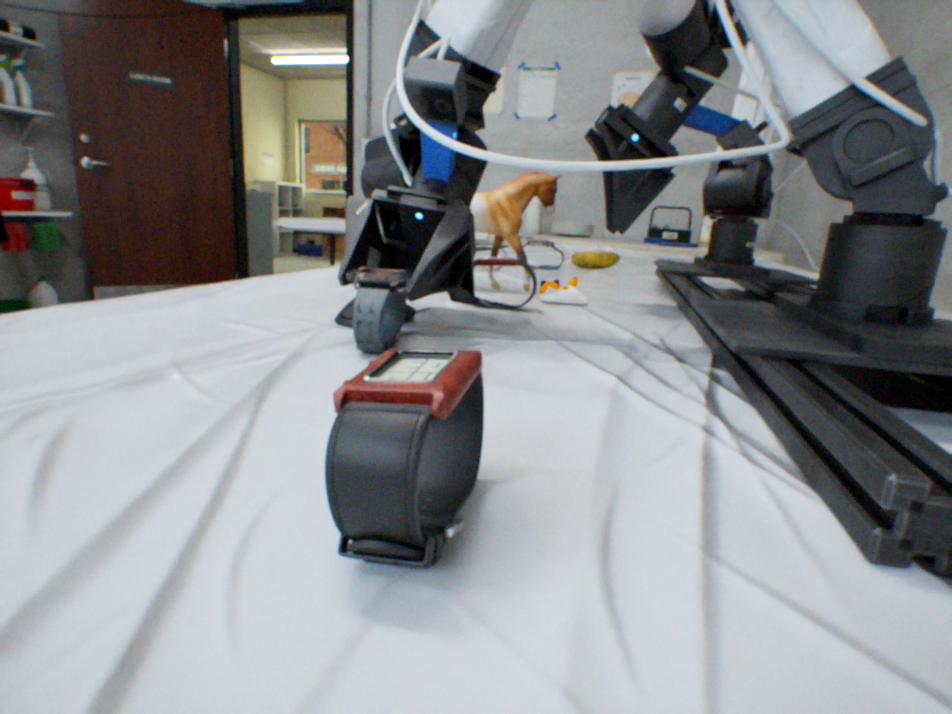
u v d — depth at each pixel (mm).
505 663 130
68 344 364
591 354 432
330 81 8837
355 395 160
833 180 349
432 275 433
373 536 153
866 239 349
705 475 231
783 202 3001
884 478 170
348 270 419
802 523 200
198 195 3889
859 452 187
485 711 118
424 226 458
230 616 140
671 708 121
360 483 145
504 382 348
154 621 136
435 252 416
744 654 138
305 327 468
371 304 381
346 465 146
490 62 500
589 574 163
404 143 538
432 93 427
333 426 152
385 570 161
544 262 1261
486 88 519
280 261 8179
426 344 434
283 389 312
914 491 166
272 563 162
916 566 175
